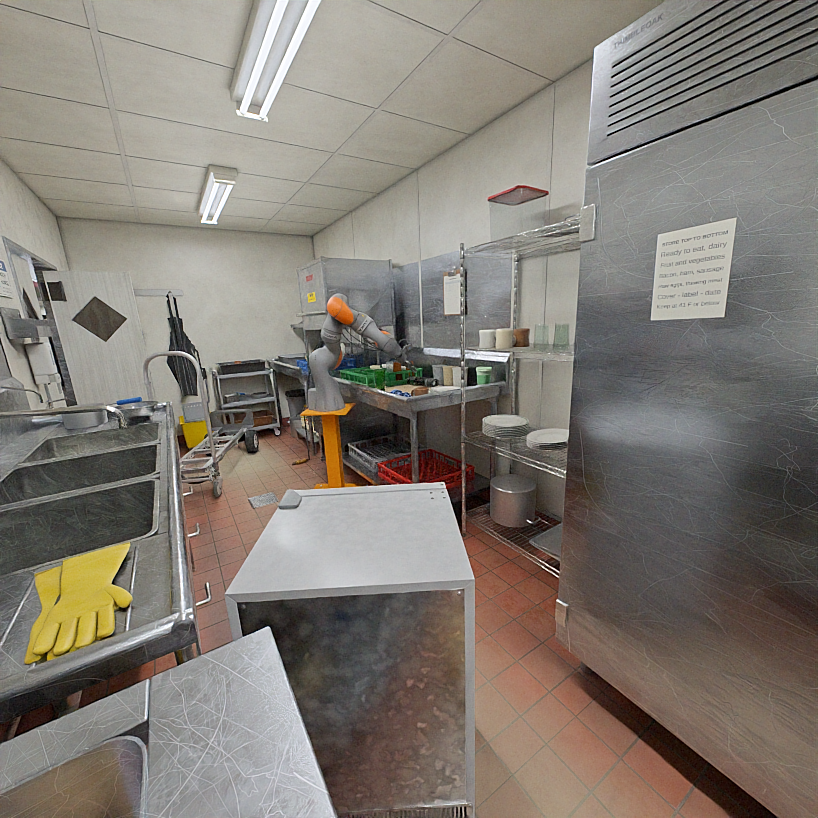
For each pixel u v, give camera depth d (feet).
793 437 2.504
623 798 3.511
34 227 9.283
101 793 1.412
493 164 7.400
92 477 4.853
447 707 2.630
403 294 10.863
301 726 1.415
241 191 10.376
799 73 2.229
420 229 9.699
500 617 5.677
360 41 5.018
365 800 2.821
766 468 2.648
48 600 2.198
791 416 2.495
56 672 1.618
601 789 3.584
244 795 1.215
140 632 1.785
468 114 6.949
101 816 1.423
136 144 7.509
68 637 1.880
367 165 9.022
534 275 7.029
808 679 2.646
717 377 2.799
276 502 9.686
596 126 3.235
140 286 13.260
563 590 4.375
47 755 1.356
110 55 5.068
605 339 3.465
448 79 5.902
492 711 4.334
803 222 2.305
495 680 4.701
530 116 6.559
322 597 2.378
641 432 3.331
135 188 9.813
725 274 2.659
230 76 5.601
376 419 11.427
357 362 14.076
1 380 5.859
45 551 3.575
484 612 5.787
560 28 4.947
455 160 8.248
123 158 8.063
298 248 15.824
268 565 2.610
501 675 4.762
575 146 5.986
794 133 2.276
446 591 2.398
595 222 3.357
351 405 9.372
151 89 5.820
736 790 3.532
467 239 8.340
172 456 4.239
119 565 2.439
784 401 2.512
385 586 2.374
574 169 6.061
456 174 8.293
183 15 4.475
